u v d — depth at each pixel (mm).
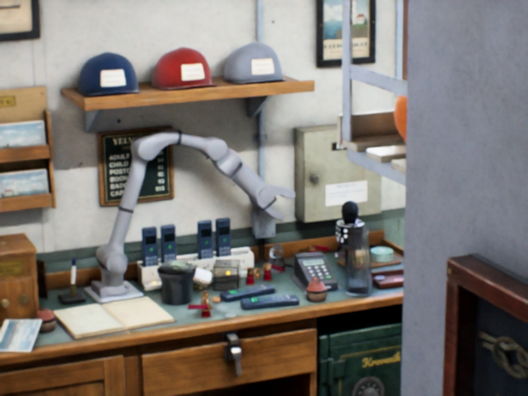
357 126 2147
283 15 3857
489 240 1522
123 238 3664
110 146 3725
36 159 3647
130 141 3745
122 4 3650
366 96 4038
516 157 1446
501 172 1480
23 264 3421
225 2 3773
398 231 4207
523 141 1429
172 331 3411
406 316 1752
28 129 3589
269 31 3852
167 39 3730
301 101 3951
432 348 1690
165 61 3587
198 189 3885
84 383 3354
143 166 3658
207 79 3614
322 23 3891
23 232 3696
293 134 3968
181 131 3817
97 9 3624
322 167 3943
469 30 1512
